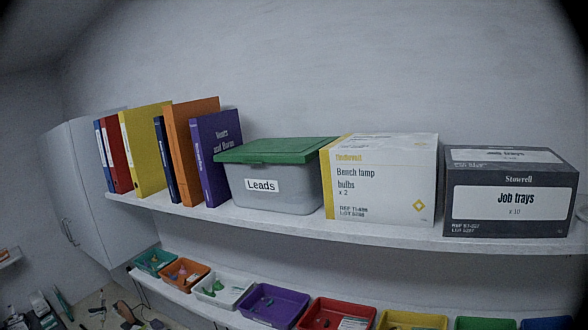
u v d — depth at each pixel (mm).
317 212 574
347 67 605
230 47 740
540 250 304
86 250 1141
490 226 359
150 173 839
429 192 424
